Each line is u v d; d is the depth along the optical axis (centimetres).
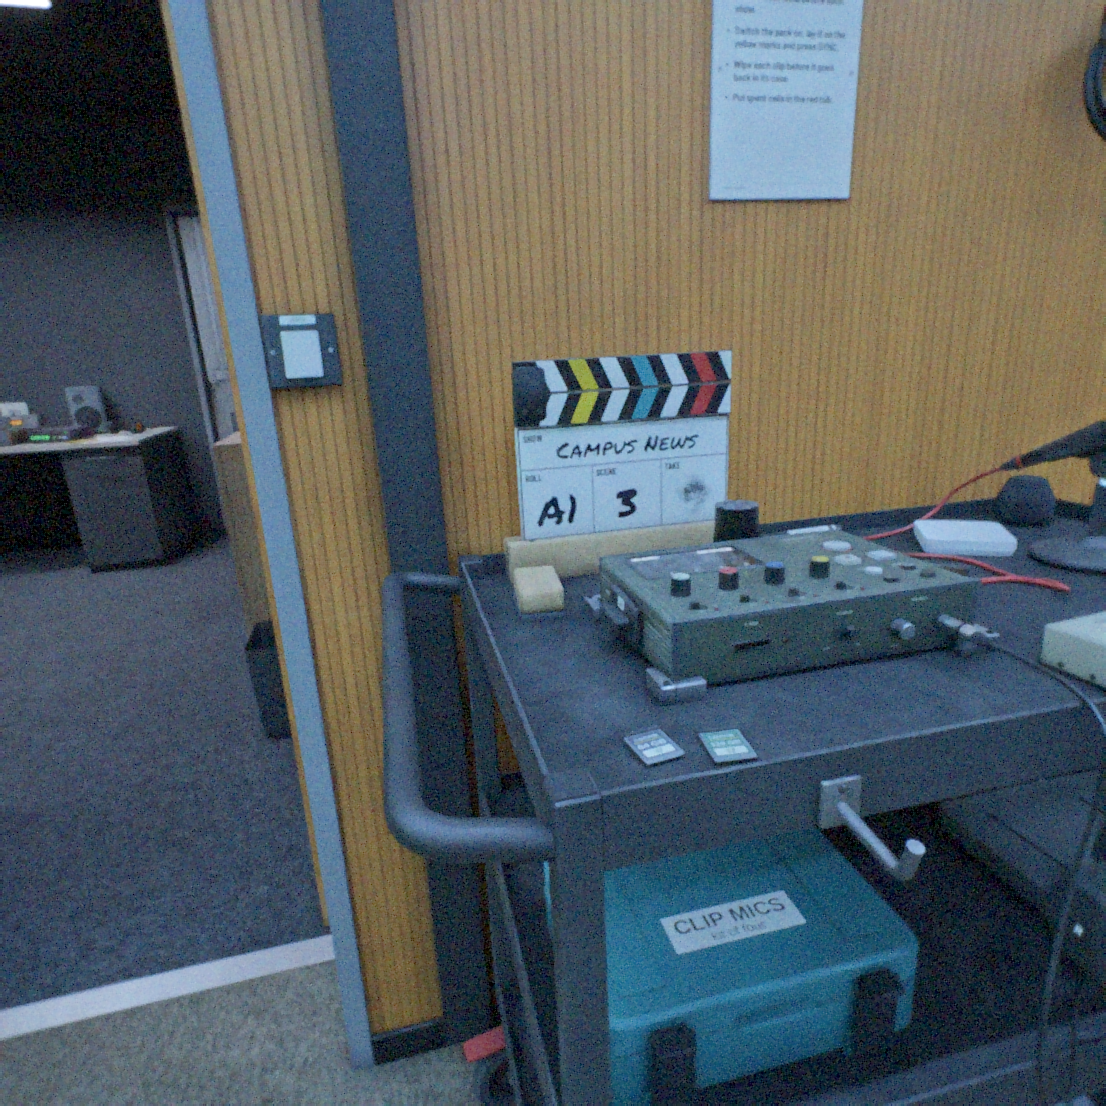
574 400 84.6
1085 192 108.0
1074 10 100.1
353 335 88.7
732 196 94.9
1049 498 100.0
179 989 134.8
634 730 53.0
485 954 118.9
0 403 446.7
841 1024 61.4
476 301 91.1
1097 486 83.1
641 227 93.6
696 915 65.7
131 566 415.8
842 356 105.6
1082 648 56.8
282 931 147.1
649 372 85.9
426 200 86.7
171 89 394.5
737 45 90.1
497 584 87.6
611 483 89.0
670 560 72.1
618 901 67.6
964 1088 57.2
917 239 103.5
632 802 42.2
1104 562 80.8
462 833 40.7
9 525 465.7
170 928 149.6
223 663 279.3
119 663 284.4
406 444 87.7
